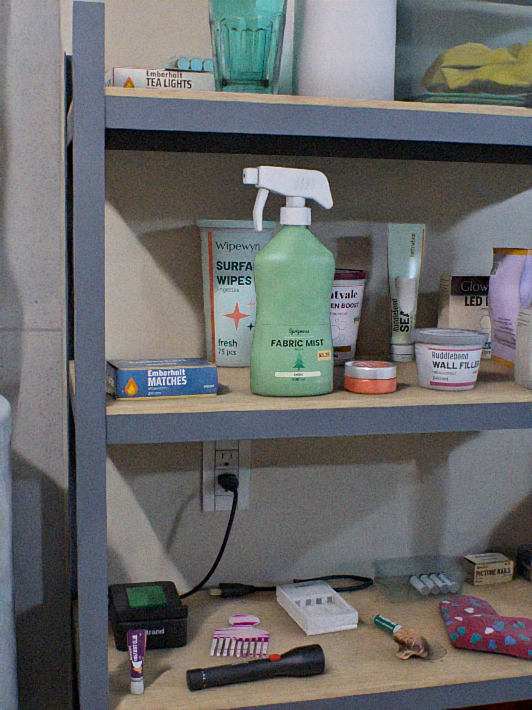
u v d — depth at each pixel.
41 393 1.289
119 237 1.286
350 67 1.016
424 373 1.104
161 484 1.350
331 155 1.316
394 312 1.311
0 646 0.956
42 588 1.328
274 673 1.096
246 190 1.318
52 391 1.292
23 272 1.260
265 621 1.264
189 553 1.375
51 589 1.331
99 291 0.950
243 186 1.316
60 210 1.260
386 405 1.044
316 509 1.411
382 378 1.062
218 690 1.075
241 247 1.205
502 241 1.420
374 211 1.366
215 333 1.235
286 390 1.036
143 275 1.301
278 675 1.114
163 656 1.156
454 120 1.014
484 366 1.287
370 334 1.392
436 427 1.061
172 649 1.176
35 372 1.283
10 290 1.260
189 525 1.369
